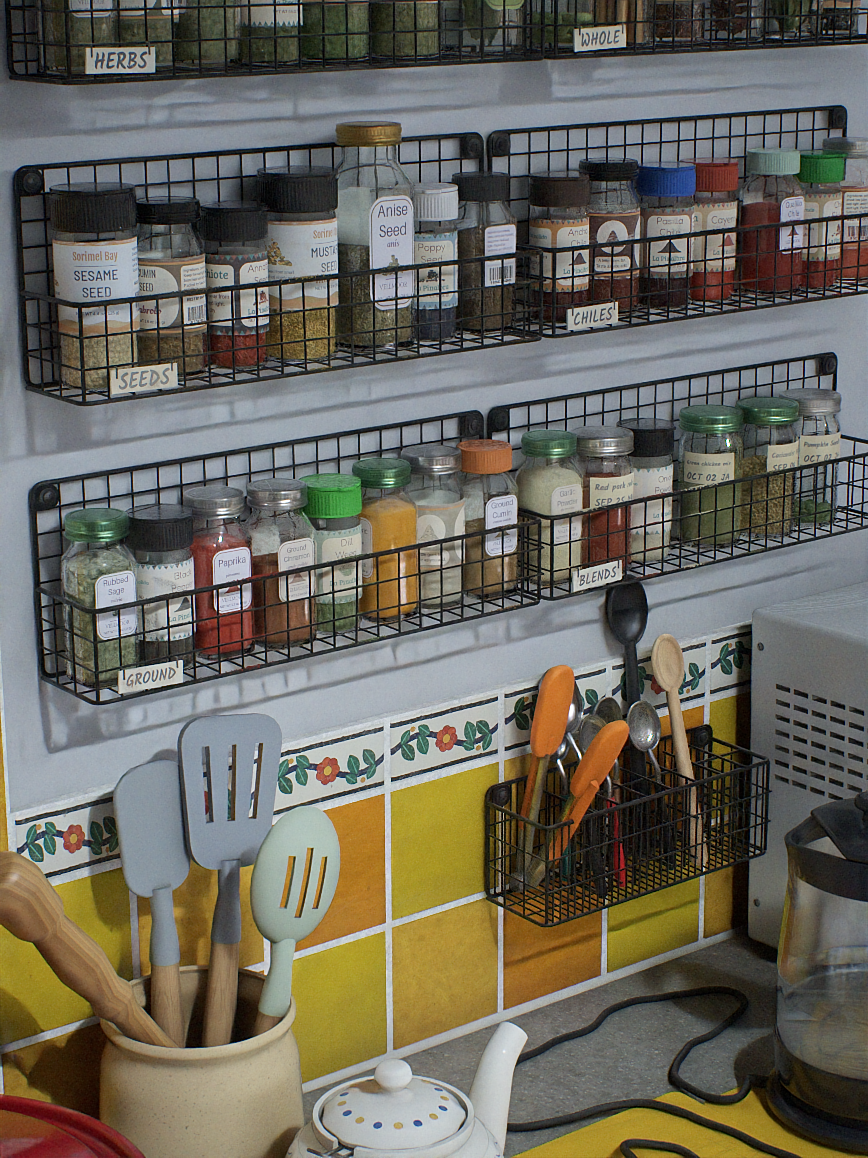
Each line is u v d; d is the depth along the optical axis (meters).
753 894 1.980
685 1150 1.644
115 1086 1.537
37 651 1.557
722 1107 1.727
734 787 1.906
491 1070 1.550
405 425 1.701
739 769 1.883
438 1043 1.840
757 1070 1.794
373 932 1.781
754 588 1.975
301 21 1.513
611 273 1.699
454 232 1.626
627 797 1.918
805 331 1.948
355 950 1.771
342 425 1.673
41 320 1.507
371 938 1.779
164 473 1.589
